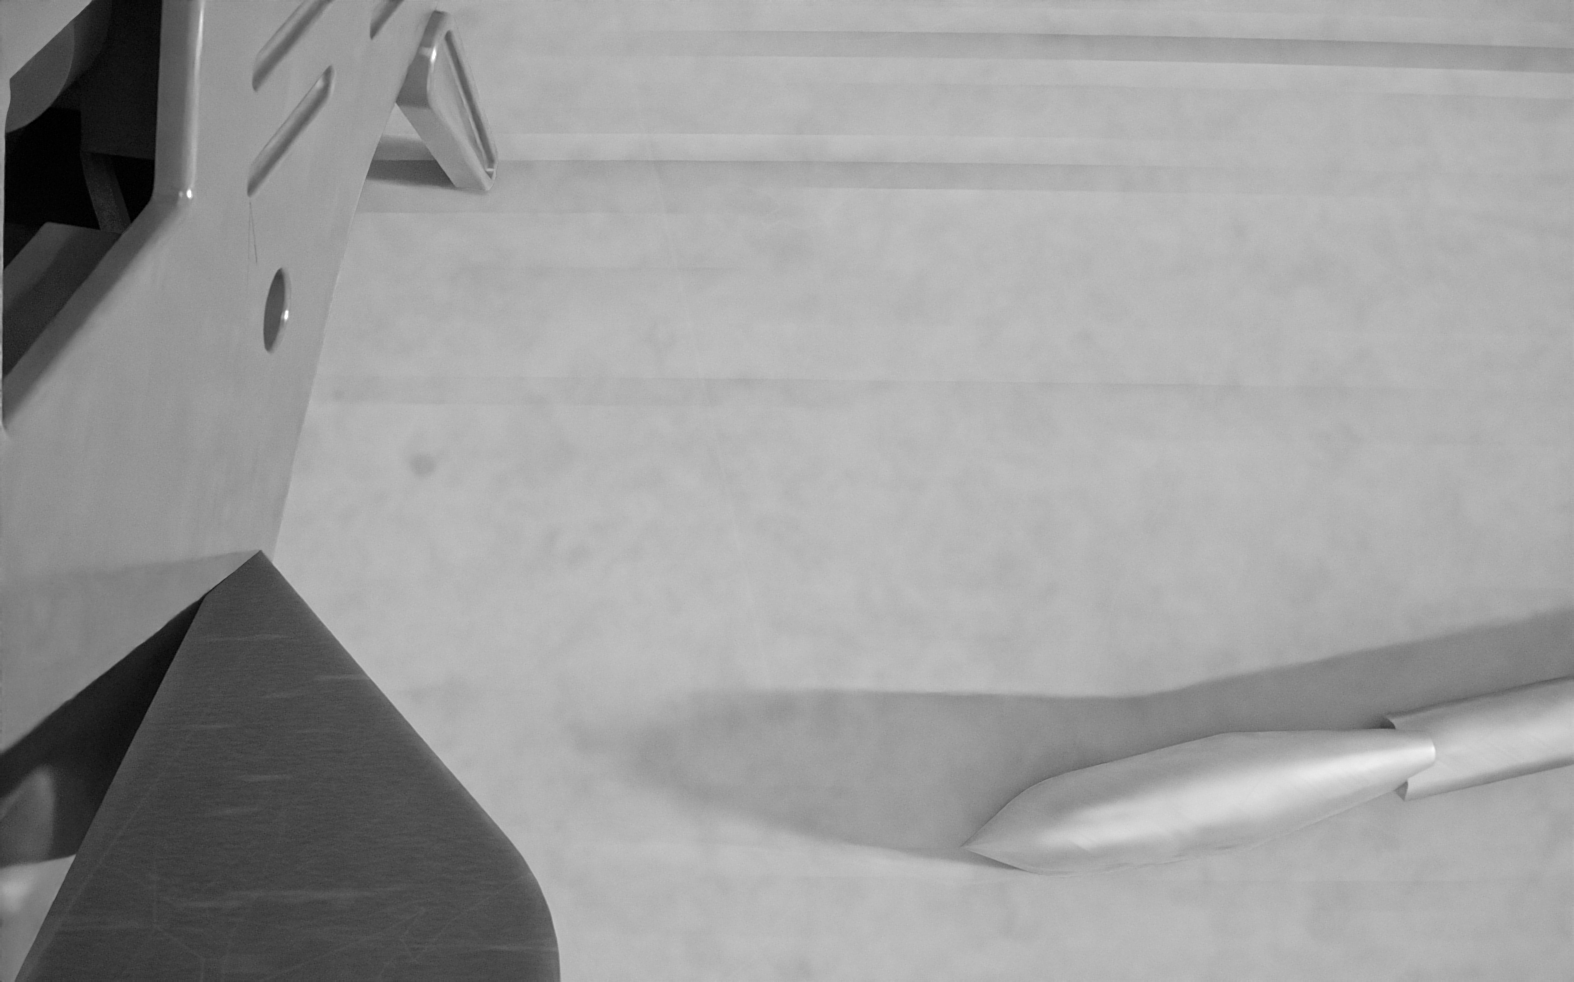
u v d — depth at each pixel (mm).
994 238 186
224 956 84
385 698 113
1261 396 183
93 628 114
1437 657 178
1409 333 184
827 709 179
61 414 105
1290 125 188
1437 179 186
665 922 176
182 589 128
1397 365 183
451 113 173
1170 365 184
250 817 98
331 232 146
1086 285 185
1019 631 180
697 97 189
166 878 92
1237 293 185
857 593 181
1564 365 183
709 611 181
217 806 99
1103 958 174
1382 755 168
